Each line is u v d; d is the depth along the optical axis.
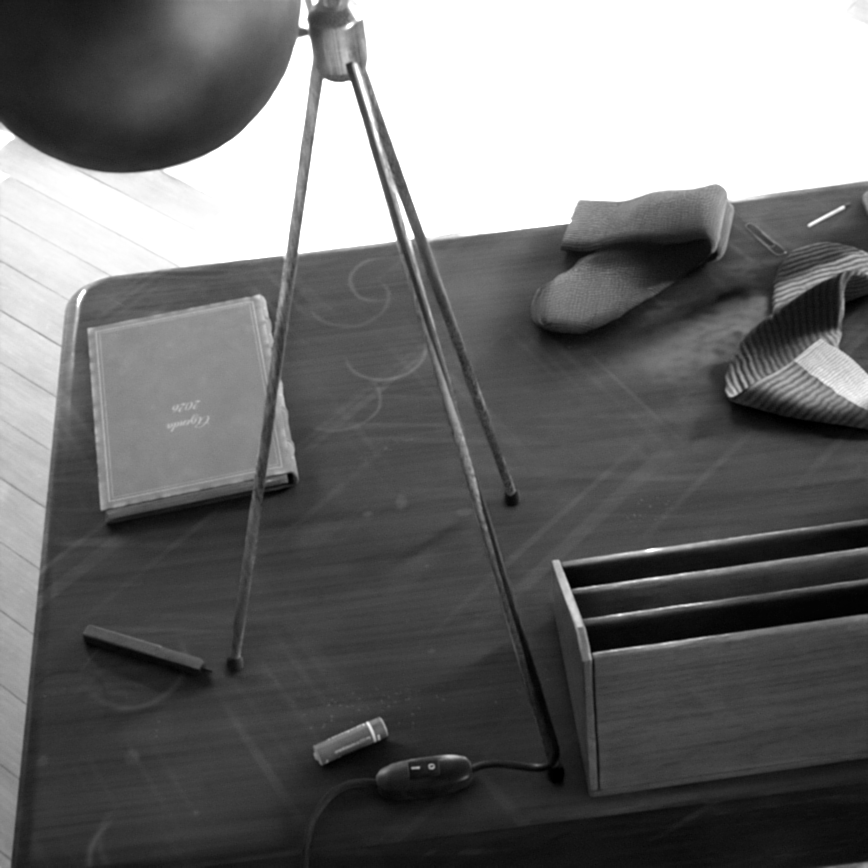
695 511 1.263
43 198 2.863
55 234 2.794
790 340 1.363
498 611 1.215
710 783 1.107
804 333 1.365
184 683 1.195
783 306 1.399
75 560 1.282
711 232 1.410
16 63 0.754
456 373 1.385
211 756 1.152
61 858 1.108
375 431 1.348
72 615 1.246
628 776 1.091
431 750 1.140
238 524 1.293
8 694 2.160
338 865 1.177
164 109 0.768
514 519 1.273
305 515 1.294
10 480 2.418
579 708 1.079
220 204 2.811
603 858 1.203
